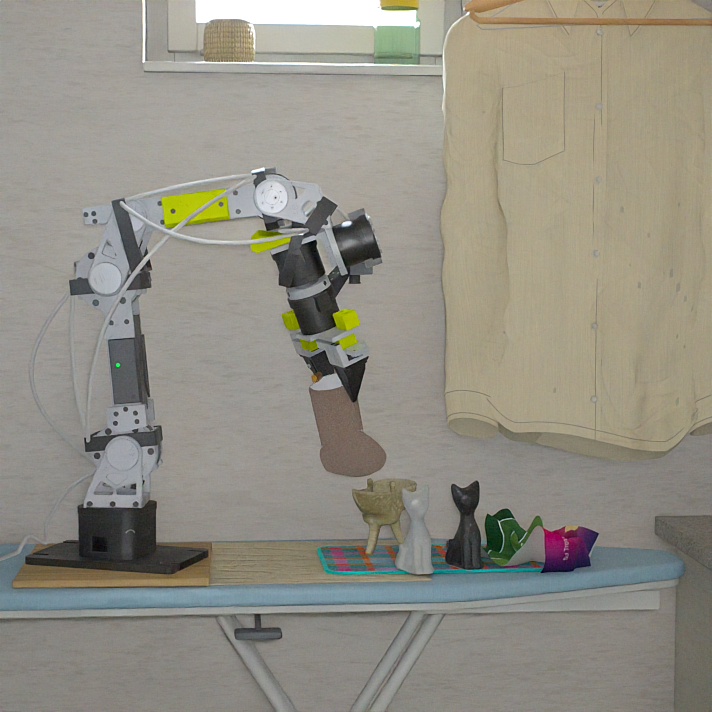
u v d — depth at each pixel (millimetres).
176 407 2382
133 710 2409
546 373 2319
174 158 2355
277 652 2425
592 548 2243
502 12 2268
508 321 2308
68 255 2350
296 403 2400
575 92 2288
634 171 2297
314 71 2345
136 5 2334
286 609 2059
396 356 2410
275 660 2425
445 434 2426
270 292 2384
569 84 2287
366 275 2396
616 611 2473
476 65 2267
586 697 2478
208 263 2371
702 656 2349
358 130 2379
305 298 2115
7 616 2024
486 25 2268
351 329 2098
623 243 2310
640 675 2484
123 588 2043
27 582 2036
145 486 2190
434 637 2447
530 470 2443
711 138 2309
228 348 2384
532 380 2320
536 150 2293
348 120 2377
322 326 2128
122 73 2339
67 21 2325
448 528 2437
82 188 2345
